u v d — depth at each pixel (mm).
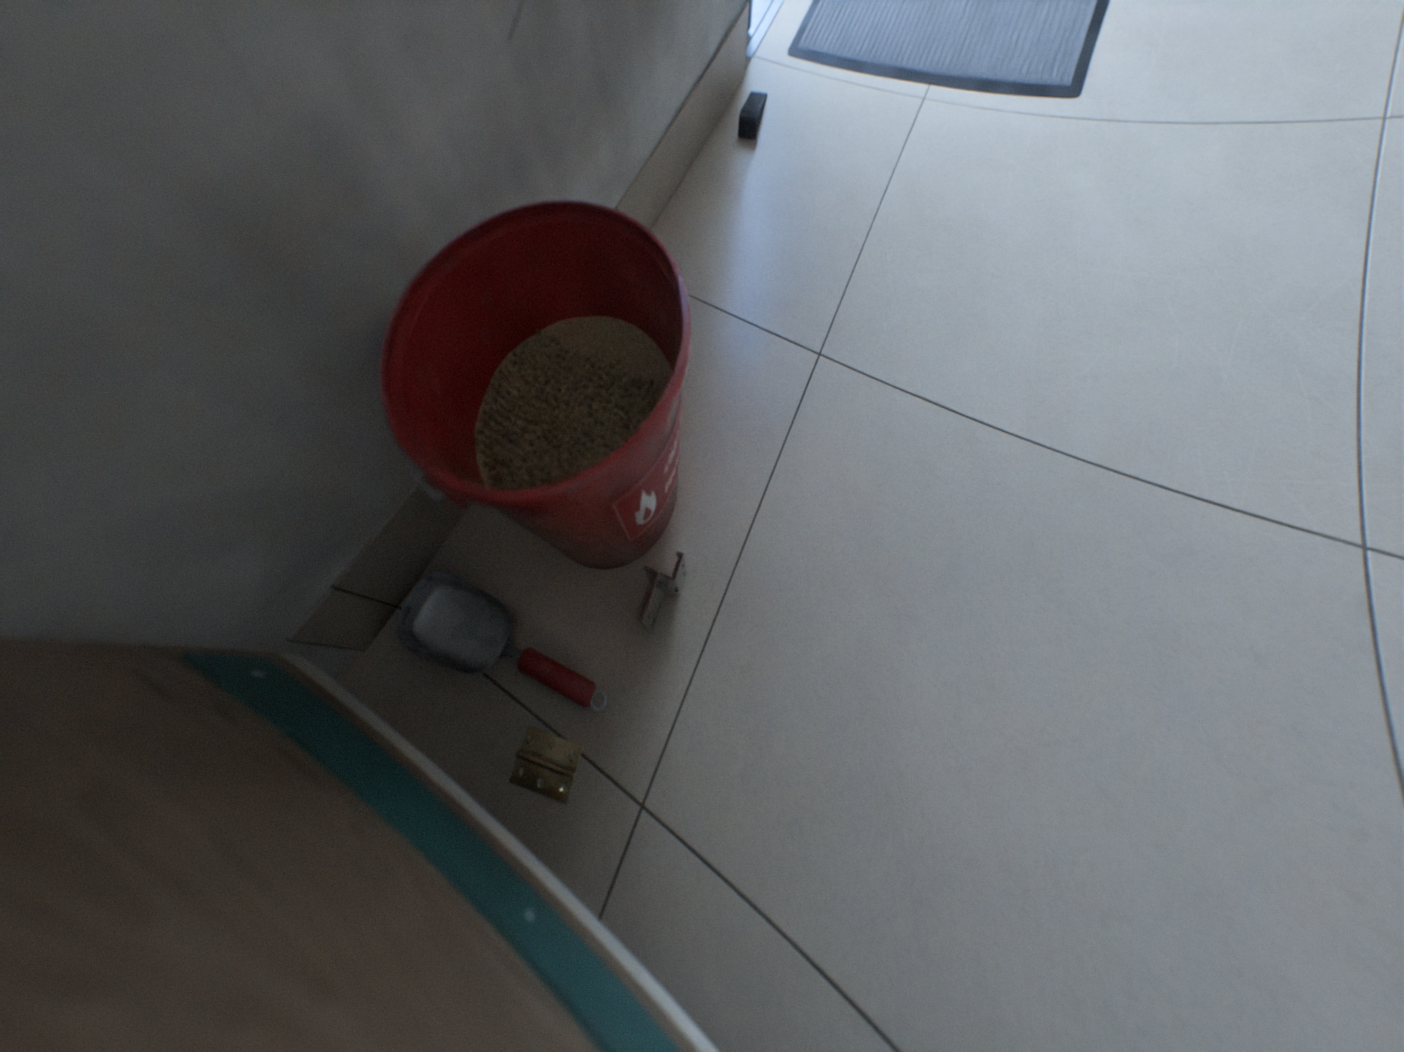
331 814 264
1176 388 570
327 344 361
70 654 290
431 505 499
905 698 448
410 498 470
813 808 415
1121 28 835
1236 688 448
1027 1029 365
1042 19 857
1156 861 401
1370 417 543
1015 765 424
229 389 324
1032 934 383
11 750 226
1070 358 597
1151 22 830
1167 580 485
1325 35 766
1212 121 732
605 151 582
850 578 498
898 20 906
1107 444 547
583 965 274
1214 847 405
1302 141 698
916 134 794
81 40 254
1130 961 379
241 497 351
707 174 792
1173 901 392
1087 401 571
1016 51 835
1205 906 392
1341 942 389
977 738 433
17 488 280
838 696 451
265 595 390
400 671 483
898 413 580
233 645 386
